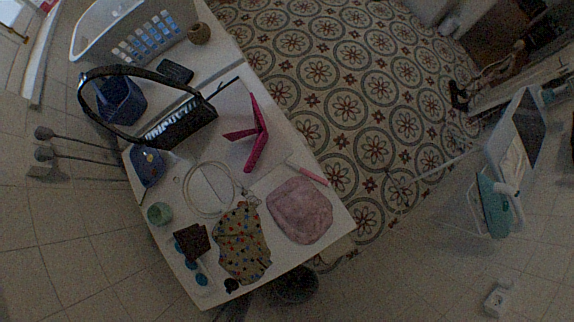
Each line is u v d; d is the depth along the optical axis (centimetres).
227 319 54.2
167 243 42.0
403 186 125.8
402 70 147.9
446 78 148.7
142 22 36.8
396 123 139.5
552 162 42.6
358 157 134.9
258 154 45.8
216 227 42.3
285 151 48.6
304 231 43.7
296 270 121.3
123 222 44.5
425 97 144.1
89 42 36.7
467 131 140.1
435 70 149.6
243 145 48.8
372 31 154.6
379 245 116.4
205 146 48.6
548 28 107.2
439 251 71.2
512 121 49.2
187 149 48.5
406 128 139.0
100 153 47.1
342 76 145.1
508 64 78.5
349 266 115.0
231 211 44.9
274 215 44.1
